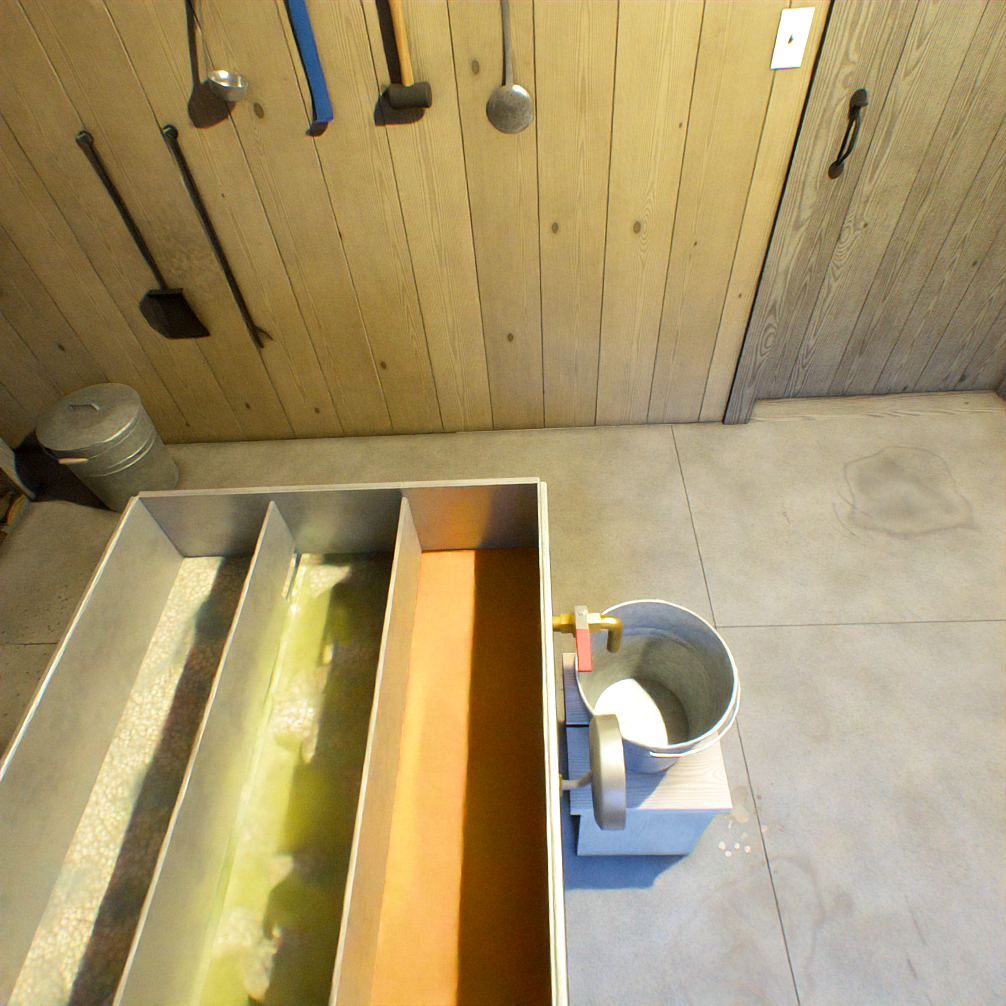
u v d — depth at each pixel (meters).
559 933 0.588
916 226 1.932
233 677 0.827
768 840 1.516
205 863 0.745
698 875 1.479
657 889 1.467
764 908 1.431
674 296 2.005
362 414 2.389
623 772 0.725
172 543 1.052
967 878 1.444
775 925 1.410
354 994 0.636
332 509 0.986
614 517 2.151
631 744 1.068
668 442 2.355
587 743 1.288
